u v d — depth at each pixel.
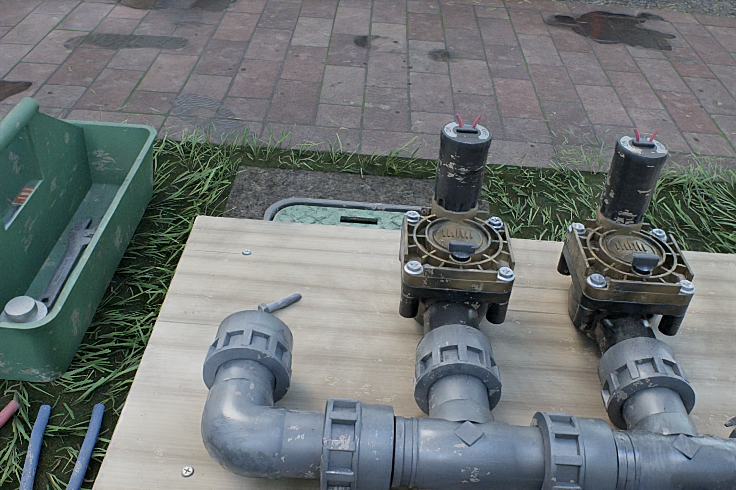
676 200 1.286
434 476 0.347
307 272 0.515
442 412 0.370
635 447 0.354
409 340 0.468
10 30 1.703
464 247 0.422
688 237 1.196
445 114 1.493
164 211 1.157
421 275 0.423
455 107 1.521
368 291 0.504
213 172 1.175
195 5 1.903
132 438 0.393
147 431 0.398
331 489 0.348
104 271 0.969
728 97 1.663
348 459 0.342
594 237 0.466
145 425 0.401
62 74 1.529
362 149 1.356
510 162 1.354
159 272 1.038
